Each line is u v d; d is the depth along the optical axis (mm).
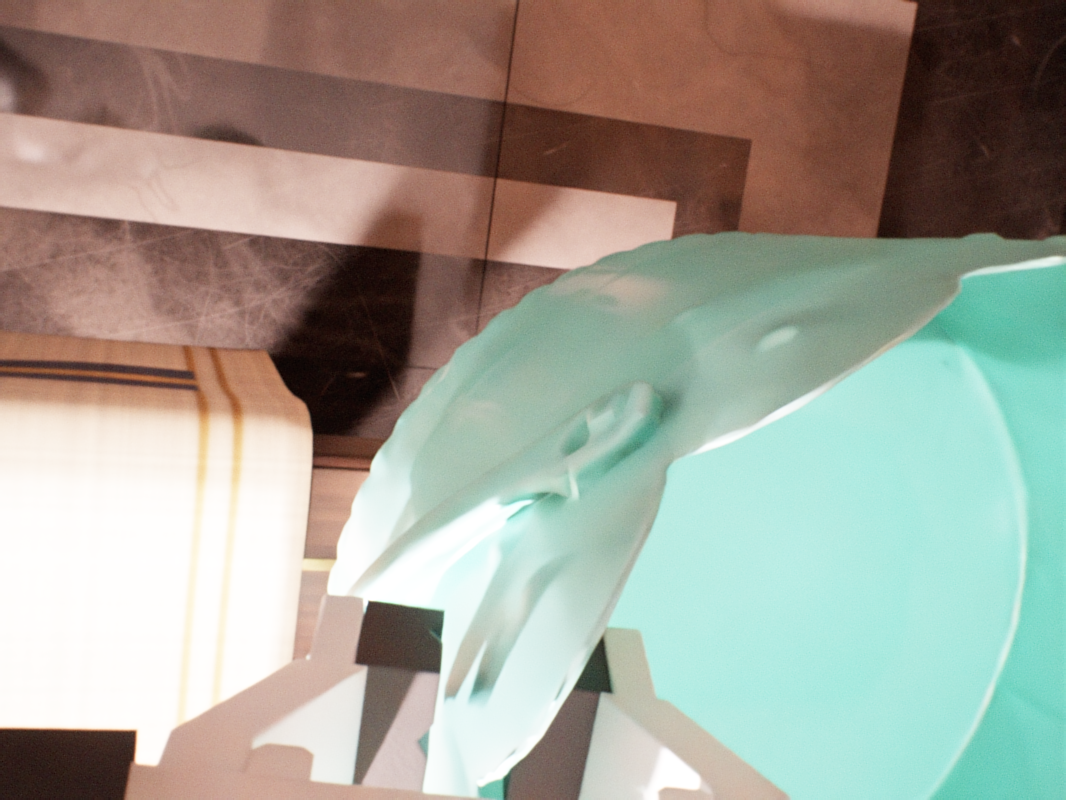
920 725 304
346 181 1074
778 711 289
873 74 1201
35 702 336
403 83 1072
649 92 1138
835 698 293
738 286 181
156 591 338
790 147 1190
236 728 122
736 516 273
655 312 189
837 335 142
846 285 160
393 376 1119
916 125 1225
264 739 123
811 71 1181
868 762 301
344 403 1111
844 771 299
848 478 280
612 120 1133
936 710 304
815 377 134
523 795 146
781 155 1189
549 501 158
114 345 426
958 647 302
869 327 139
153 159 1025
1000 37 1233
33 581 328
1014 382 277
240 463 336
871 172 1220
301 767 118
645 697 141
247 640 348
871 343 134
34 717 336
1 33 974
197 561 338
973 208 1262
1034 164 1273
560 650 132
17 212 1002
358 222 1084
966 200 1258
